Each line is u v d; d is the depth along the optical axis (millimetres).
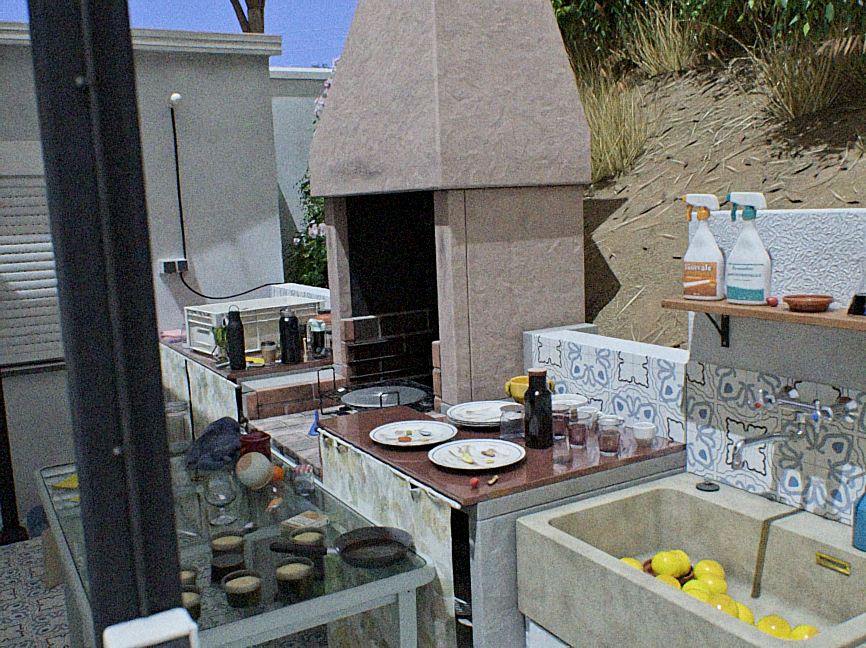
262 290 5253
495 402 2761
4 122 4449
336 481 2593
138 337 749
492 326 2903
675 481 2269
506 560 2064
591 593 1822
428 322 3832
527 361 2962
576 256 3056
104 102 715
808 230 1939
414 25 2928
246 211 5150
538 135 2880
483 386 2910
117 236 731
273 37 4969
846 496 1924
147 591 771
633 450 2296
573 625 1892
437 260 2866
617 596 1747
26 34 4303
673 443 2344
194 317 4243
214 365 3842
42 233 4579
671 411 2364
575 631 1887
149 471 766
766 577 1989
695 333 2271
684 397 2317
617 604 1750
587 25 4906
